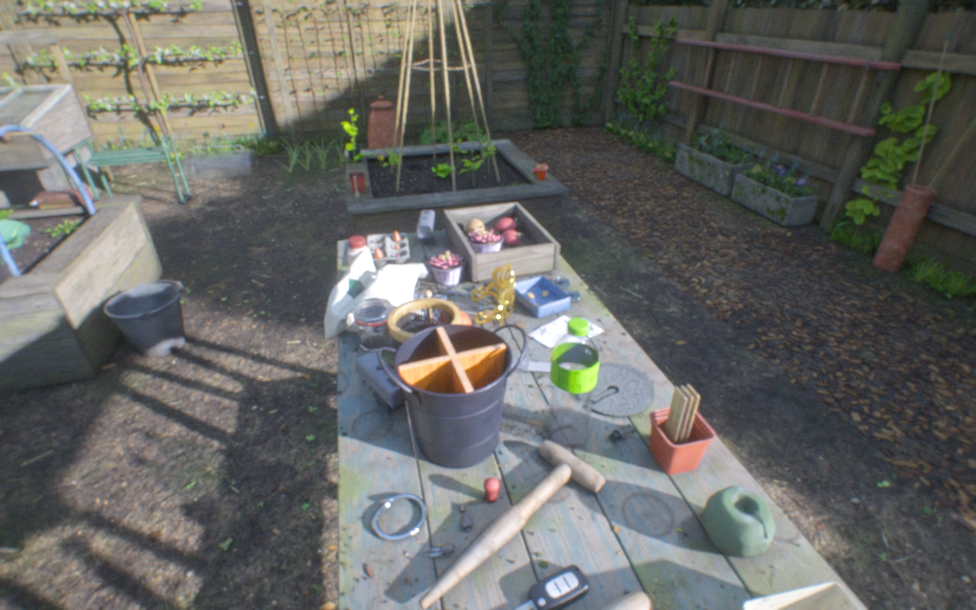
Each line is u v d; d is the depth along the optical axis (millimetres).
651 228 3393
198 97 4943
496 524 605
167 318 2170
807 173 3470
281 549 1442
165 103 4776
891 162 2849
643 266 2920
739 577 575
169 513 1550
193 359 2212
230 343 2317
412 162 3327
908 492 1584
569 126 6006
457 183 2947
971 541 1440
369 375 785
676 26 4613
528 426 779
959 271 2648
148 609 1305
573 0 5323
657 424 720
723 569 582
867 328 2357
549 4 5283
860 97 2879
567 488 680
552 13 5297
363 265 1095
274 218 3628
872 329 2363
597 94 5839
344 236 3338
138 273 2618
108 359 2217
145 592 1342
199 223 3565
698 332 2347
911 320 2414
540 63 5507
